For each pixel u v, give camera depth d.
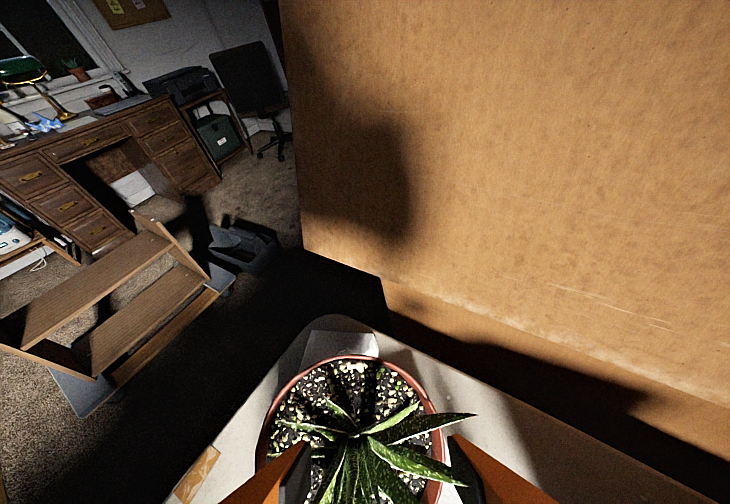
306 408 0.167
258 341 1.318
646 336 0.142
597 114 0.120
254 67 2.145
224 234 1.790
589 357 0.296
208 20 2.743
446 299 0.202
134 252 1.276
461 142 0.155
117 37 2.295
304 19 0.181
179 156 2.310
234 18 2.598
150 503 0.963
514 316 0.177
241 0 2.437
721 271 0.119
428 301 0.398
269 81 2.223
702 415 0.270
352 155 0.200
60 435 1.203
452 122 0.153
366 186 0.203
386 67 0.162
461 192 0.165
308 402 0.167
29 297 1.949
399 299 0.441
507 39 0.127
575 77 0.120
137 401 1.230
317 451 0.150
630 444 0.361
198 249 1.950
